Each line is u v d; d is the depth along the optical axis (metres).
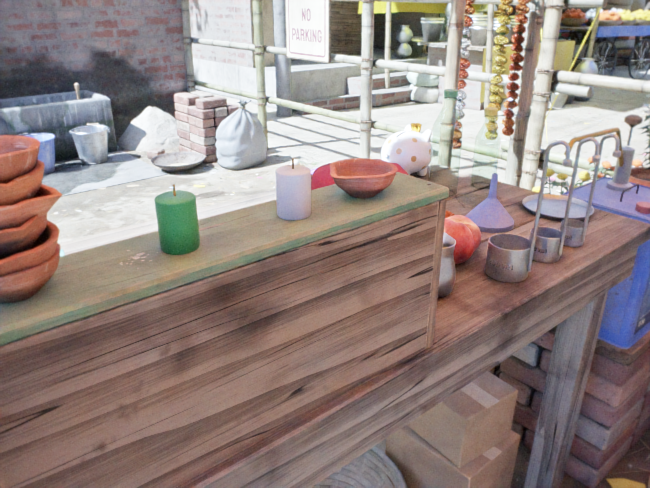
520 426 1.700
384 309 0.673
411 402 0.778
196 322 0.499
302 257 0.558
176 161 4.486
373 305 0.656
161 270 0.474
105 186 3.977
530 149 2.946
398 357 0.725
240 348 0.543
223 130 4.304
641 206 1.277
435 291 0.730
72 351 0.431
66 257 0.496
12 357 0.402
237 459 0.580
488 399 1.352
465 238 0.954
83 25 4.923
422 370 0.749
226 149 4.279
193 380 0.517
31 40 4.694
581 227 1.087
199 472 0.559
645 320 1.392
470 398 1.357
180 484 0.547
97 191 3.892
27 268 0.403
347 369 0.663
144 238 0.536
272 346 0.570
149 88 5.487
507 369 1.678
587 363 1.292
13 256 0.391
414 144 1.398
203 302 0.497
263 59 4.623
